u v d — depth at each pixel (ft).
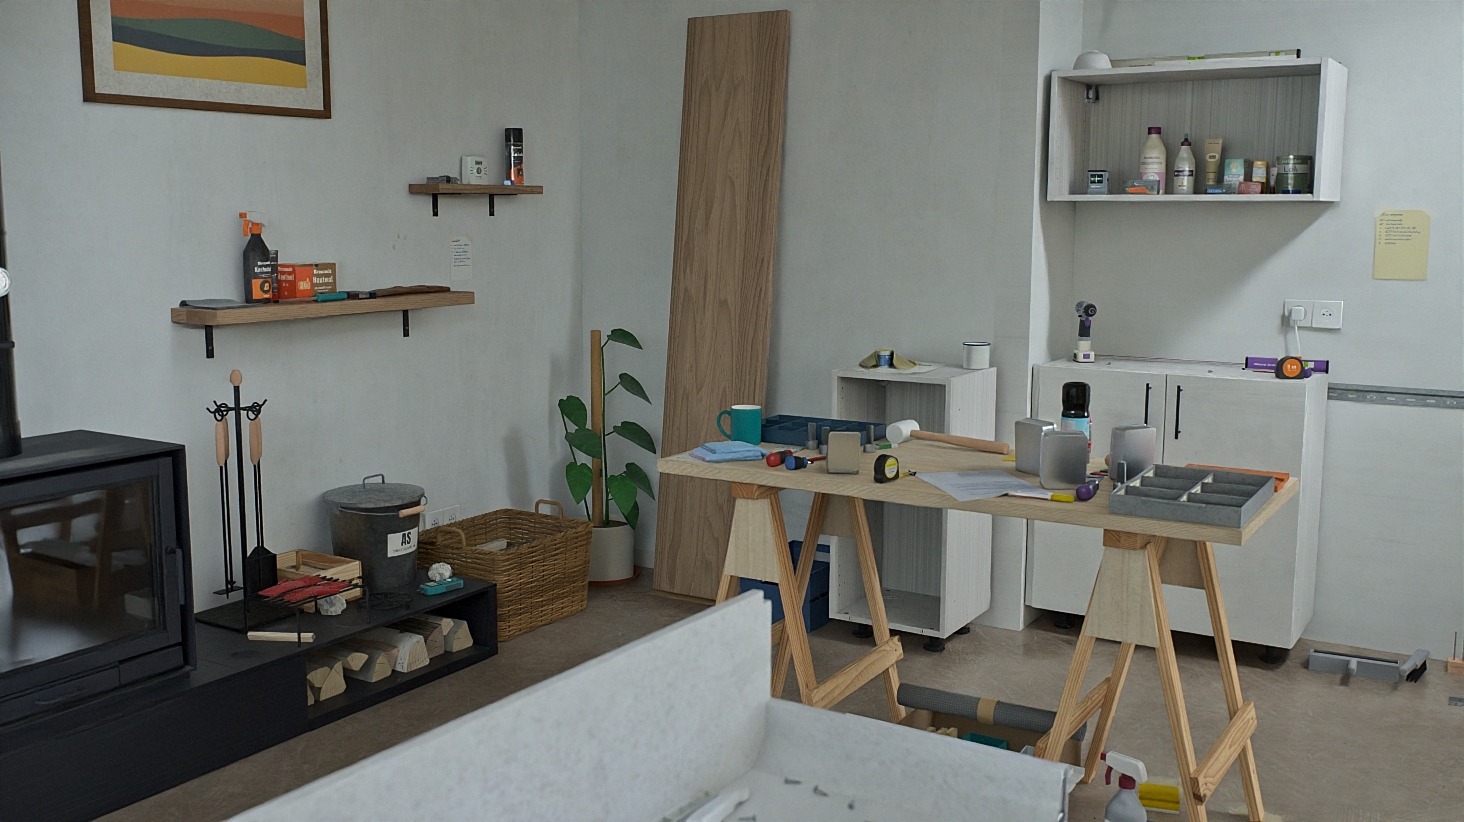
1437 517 13.615
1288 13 13.807
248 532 13.152
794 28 15.251
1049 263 14.581
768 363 15.935
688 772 4.134
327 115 13.503
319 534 13.908
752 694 4.420
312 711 11.951
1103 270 15.106
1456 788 10.708
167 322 12.223
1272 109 13.907
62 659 10.010
